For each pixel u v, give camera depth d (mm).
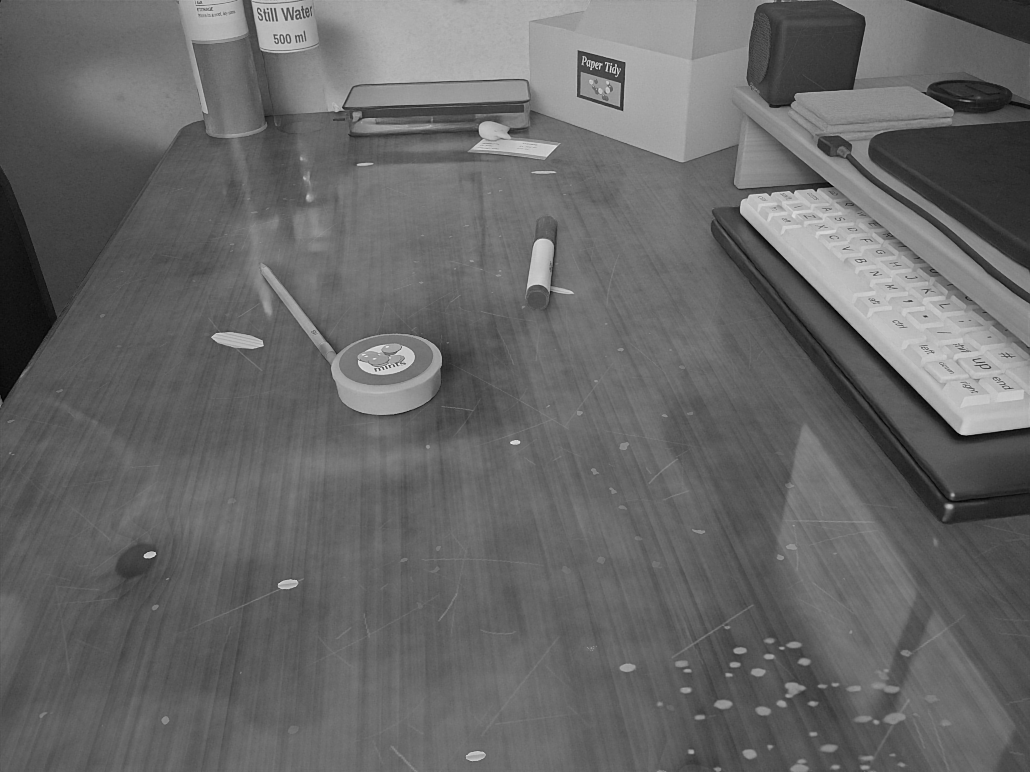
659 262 666
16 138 1054
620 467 461
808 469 455
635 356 553
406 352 527
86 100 1040
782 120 665
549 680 349
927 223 497
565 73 939
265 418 508
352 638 370
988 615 370
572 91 941
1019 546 404
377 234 726
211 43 902
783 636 364
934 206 517
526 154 880
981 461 418
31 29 989
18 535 430
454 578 397
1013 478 407
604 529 421
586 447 476
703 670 351
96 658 365
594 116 927
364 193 806
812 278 565
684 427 489
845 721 330
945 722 328
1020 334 413
